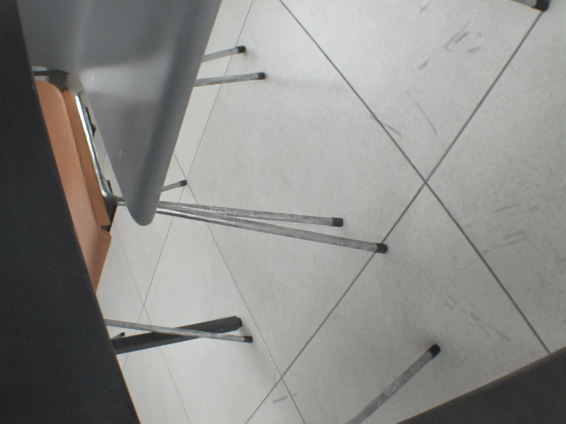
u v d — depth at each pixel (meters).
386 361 1.060
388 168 1.014
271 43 1.283
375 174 1.044
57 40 0.952
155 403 2.174
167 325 1.968
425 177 0.944
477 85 0.837
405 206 0.988
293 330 1.313
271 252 1.361
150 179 0.752
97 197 1.008
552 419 0.157
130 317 2.310
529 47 0.753
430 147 0.929
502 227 0.824
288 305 1.321
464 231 0.885
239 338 1.458
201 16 0.598
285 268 1.318
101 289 2.640
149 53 0.703
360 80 1.053
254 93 1.361
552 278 0.758
